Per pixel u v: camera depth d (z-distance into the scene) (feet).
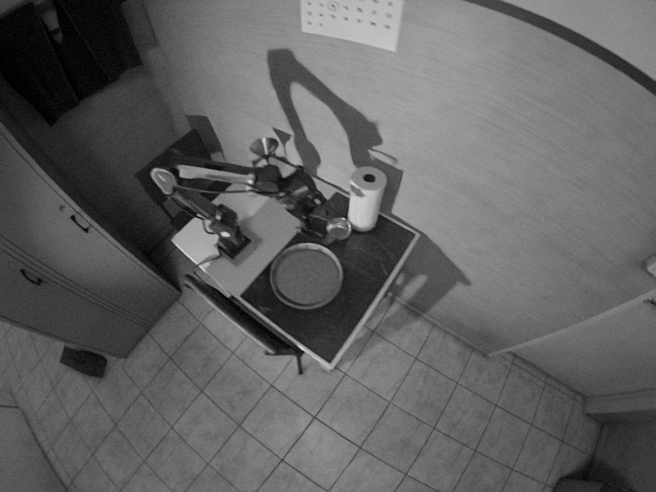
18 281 2.042
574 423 3.780
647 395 2.580
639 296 1.738
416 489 3.454
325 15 1.820
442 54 1.605
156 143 4.510
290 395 4.332
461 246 3.033
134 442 3.597
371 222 3.100
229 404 4.184
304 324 2.641
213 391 4.283
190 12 2.465
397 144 2.525
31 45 1.624
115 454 3.401
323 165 3.481
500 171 2.035
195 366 4.497
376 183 2.636
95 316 3.385
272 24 2.143
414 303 4.903
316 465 3.703
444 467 3.635
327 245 3.128
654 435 2.289
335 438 3.959
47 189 2.049
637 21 0.653
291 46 2.263
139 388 4.158
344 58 2.089
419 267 3.918
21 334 4.322
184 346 4.681
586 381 3.684
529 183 1.923
